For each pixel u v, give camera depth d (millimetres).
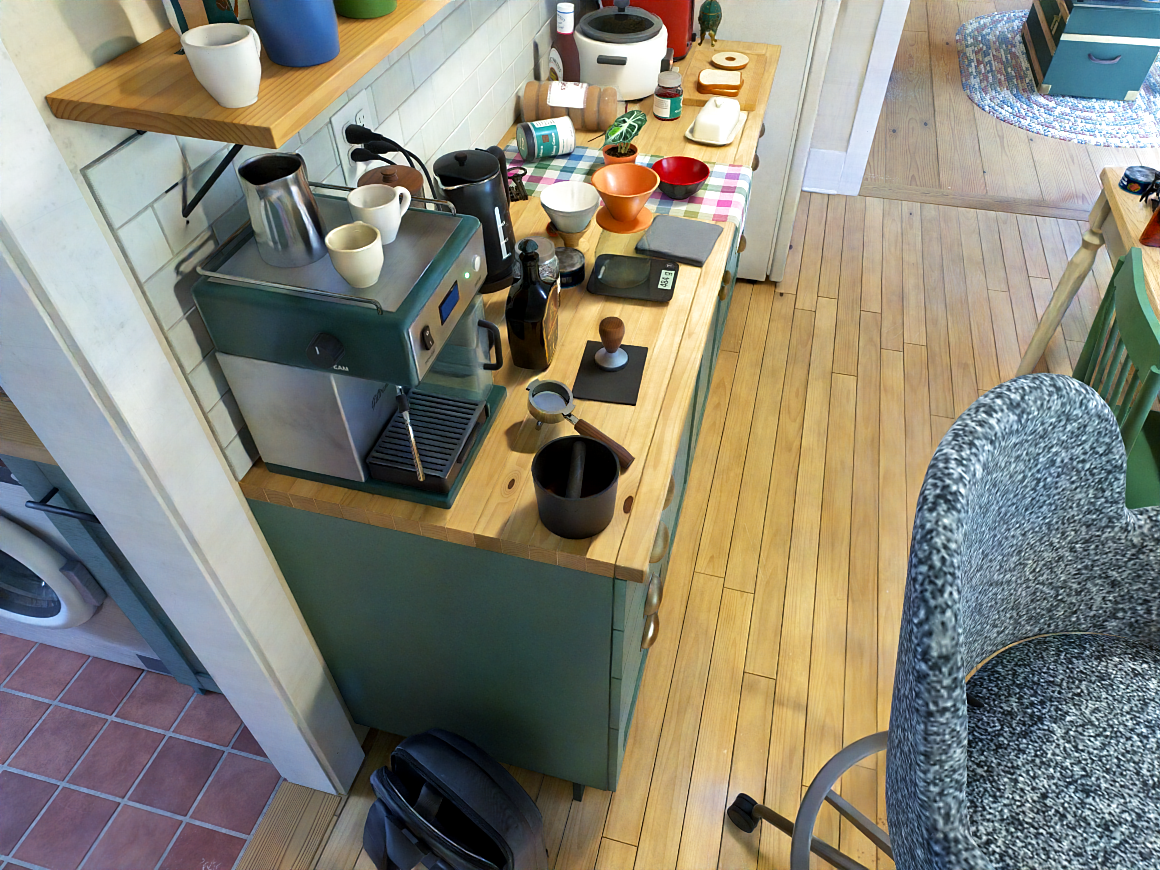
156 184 914
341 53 850
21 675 1943
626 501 1144
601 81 2052
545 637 1259
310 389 1007
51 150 768
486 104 1819
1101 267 3155
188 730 1843
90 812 1720
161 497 1023
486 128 1845
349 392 1031
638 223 1409
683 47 2276
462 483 1145
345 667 1547
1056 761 920
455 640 1347
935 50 4755
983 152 3845
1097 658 1023
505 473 1182
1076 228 3359
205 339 1039
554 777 1763
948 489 720
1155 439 1861
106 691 1912
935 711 694
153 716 1867
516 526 1112
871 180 3662
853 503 2312
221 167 894
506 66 1898
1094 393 866
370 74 1315
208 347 1048
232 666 1361
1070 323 2906
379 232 912
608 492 1041
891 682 1921
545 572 1127
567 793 1739
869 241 3300
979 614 976
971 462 742
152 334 933
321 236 967
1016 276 3116
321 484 1168
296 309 915
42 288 789
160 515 1047
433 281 950
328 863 1645
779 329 2889
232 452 1137
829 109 3353
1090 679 997
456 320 1031
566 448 1115
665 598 2086
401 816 1302
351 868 1638
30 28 749
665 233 1619
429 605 1284
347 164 1285
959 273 3134
